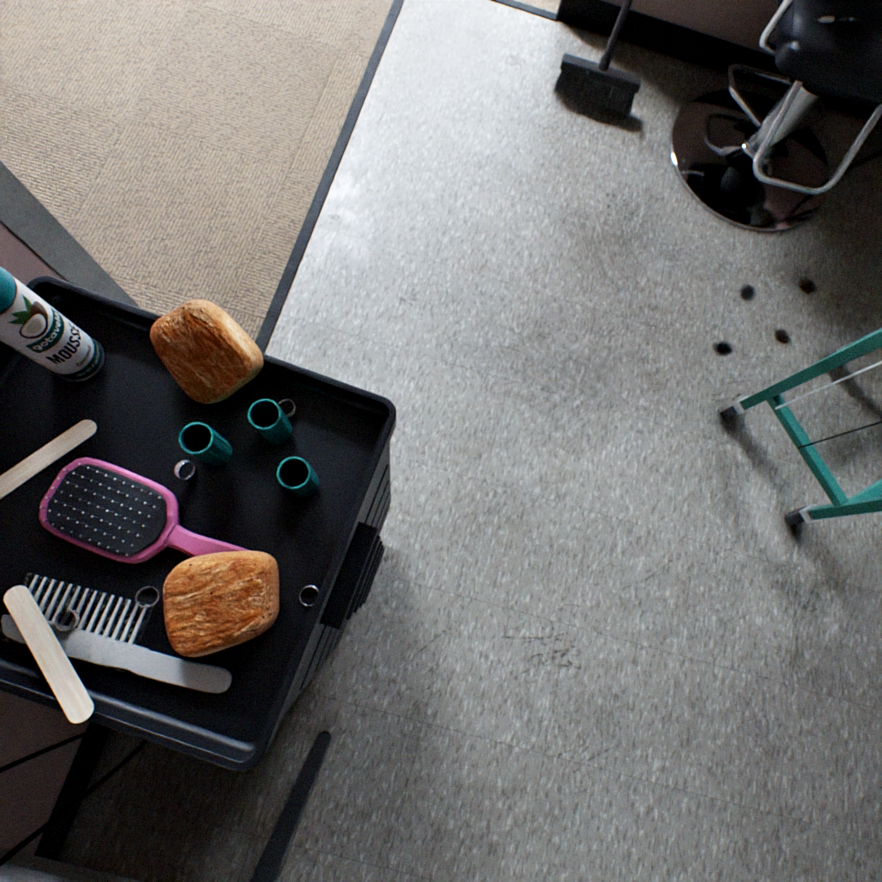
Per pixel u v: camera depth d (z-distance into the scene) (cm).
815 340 167.7
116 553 52.7
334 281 154.6
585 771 128.3
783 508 151.7
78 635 51.3
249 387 59.9
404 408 146.9
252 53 172.2
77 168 154.8
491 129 175.0
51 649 49.3
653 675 135.8
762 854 127.9
